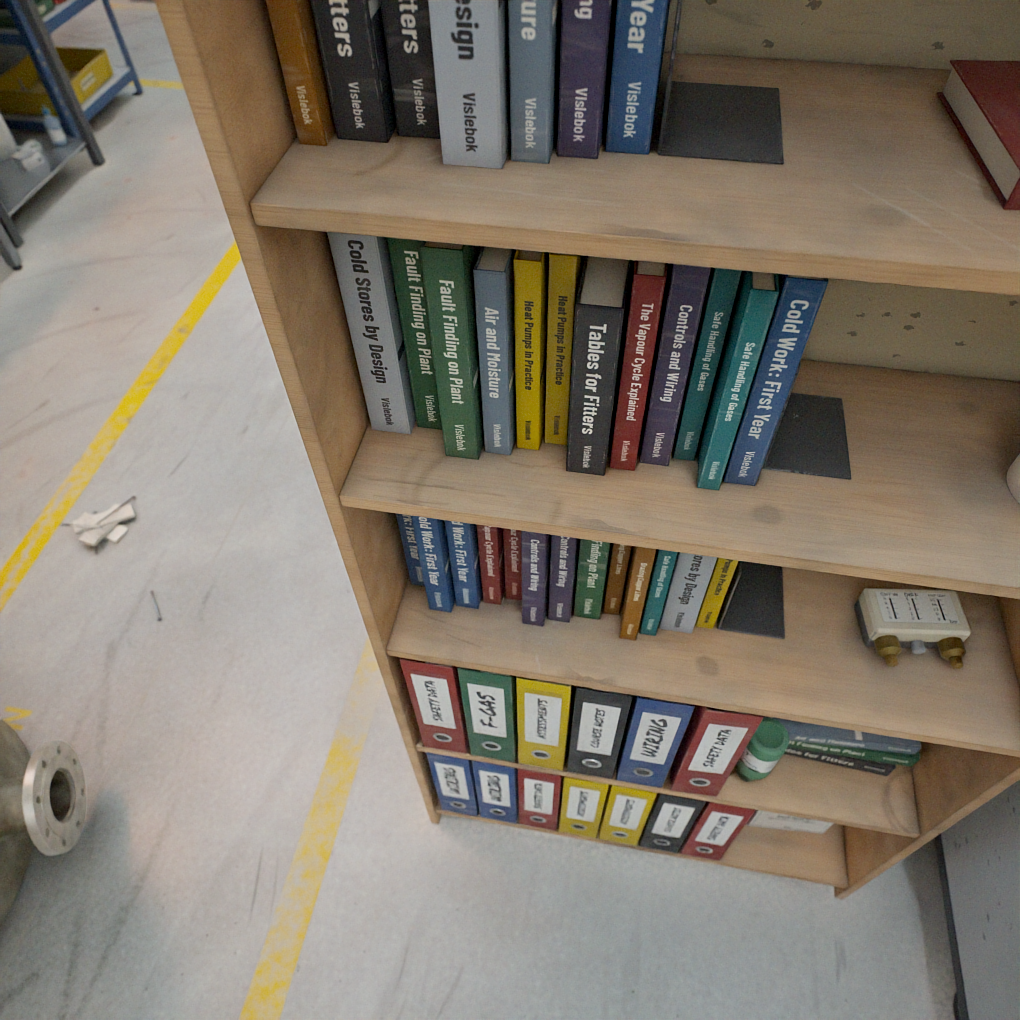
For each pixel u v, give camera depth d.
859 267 0.486
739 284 0.660
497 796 1.453
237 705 1.833
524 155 0.554
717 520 0.755
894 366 0.885
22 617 1.990
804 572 1.107
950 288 0.486
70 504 2.220
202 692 1.854
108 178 3.352
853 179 0.538
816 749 1.252
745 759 1.194
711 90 0.620
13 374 2.571
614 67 0.520
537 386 0.743
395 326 0.728
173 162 3.431
